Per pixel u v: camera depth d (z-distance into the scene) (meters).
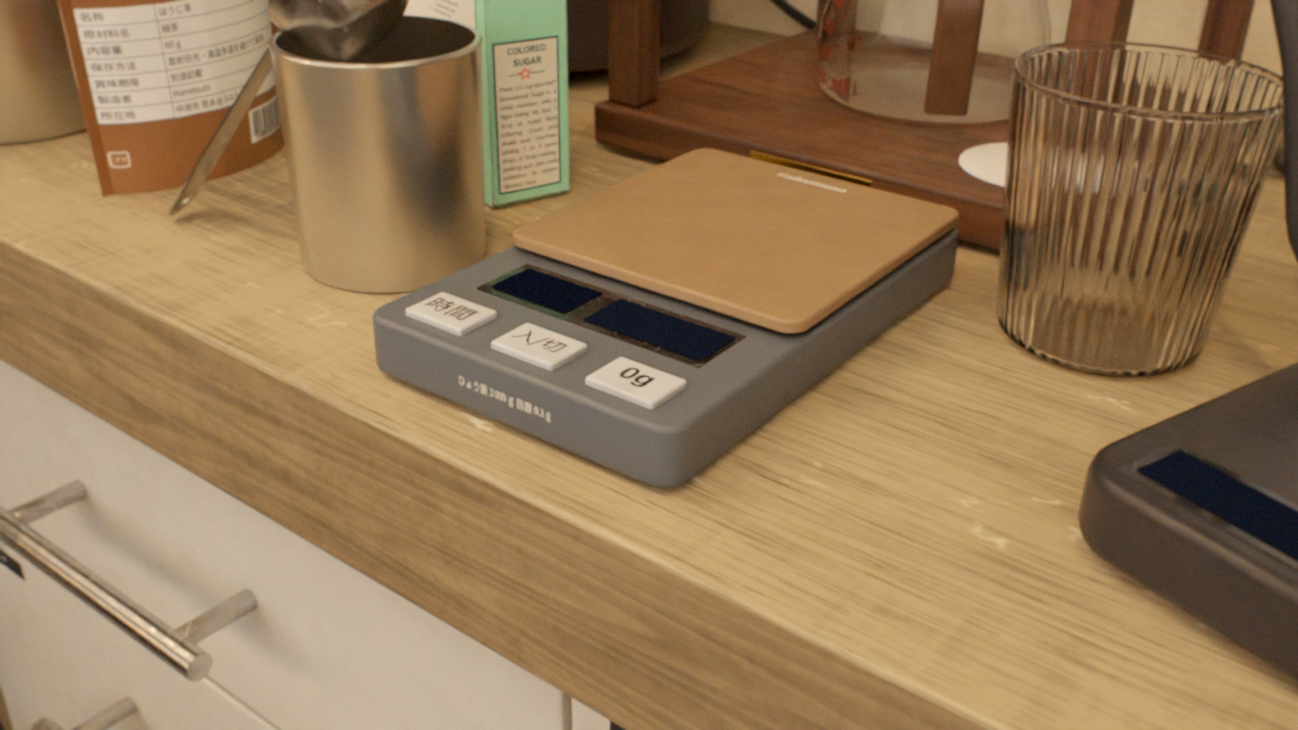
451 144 0.446
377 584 0.455
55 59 0.591
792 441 0.376
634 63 0.580
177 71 0.531
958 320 0.452
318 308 0.449
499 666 0.425
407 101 0.428
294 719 0.539
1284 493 0.308
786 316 0.385
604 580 0.340
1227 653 0.297
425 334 0.384
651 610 0.332
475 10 0.502
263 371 0.411
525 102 0.522
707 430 0.350
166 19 0.520
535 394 0.362
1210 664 0.293
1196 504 0.302
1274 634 0.282
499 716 0.436
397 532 0.396
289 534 0.482
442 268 0.464
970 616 0.307
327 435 0.401
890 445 0.376
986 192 0.500
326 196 0.445
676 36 0.718
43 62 0.588
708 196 0.475
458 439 0.373
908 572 0.321
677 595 0.323
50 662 0.710
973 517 0.344
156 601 0.585
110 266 0.477
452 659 0.442
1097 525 0.317
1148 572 0.307
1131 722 0.276
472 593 0.382
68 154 0.588
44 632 0.698
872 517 0.343
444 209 0.454
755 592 0.313
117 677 0.653
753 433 0.380
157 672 0.616
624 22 0.574
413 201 0.446
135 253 0.488
